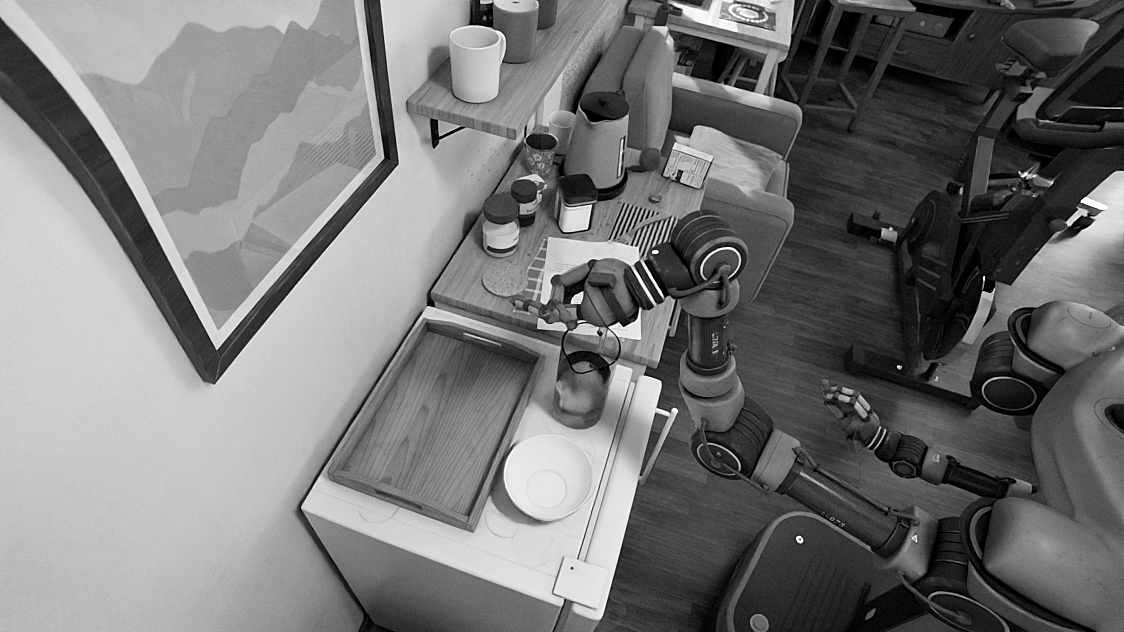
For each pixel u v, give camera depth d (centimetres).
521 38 104.0
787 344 241.5
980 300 194.8
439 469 104.6
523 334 130.4
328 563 123.5
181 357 64.7
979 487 124.4
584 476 102.8
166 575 72.4
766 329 245.6
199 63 54.1
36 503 53.4
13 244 44.8
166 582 72.9
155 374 61.5
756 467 87.8
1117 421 79.3
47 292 47.8
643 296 71.7
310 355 92.5
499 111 97.6
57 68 43.6
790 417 219.4
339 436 111.3
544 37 115.5
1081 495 75.4
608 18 233.6
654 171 163.4
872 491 202.8
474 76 94.4
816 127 350.3
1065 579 68.0
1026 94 213.8
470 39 97.1
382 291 110.6
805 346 241.7
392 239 108.1
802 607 151.3
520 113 97.8
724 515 193.2
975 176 223.4
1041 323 96.5
